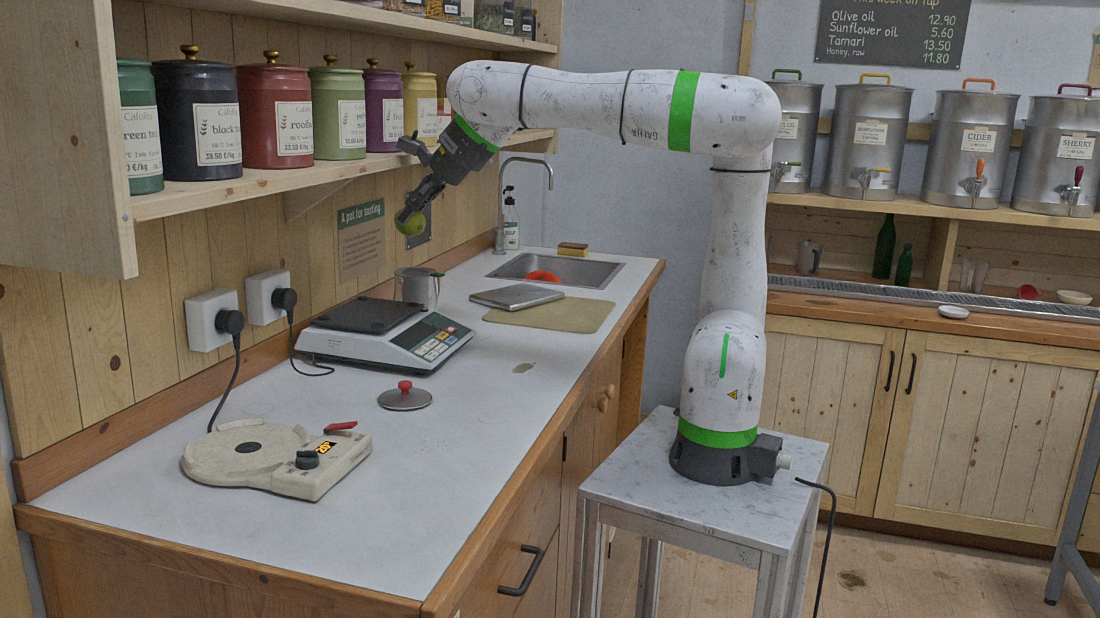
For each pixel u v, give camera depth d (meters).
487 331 1.714
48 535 0.944
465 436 1.207
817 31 2.737
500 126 1.370
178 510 0.966
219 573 0.877
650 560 1.628
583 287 2.113
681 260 3.090
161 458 1.093
